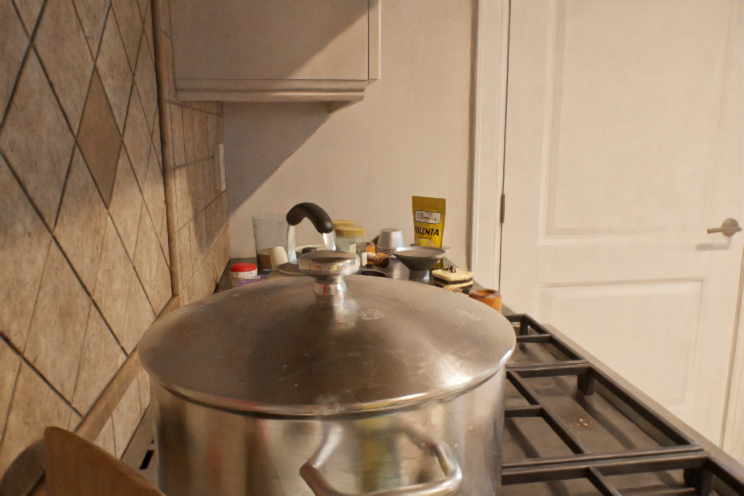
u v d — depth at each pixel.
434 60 1.707
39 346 0.424
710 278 1.969
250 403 0.282
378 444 0.292
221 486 0.304
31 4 0.427
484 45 1.698
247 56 0.959
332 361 0.304
